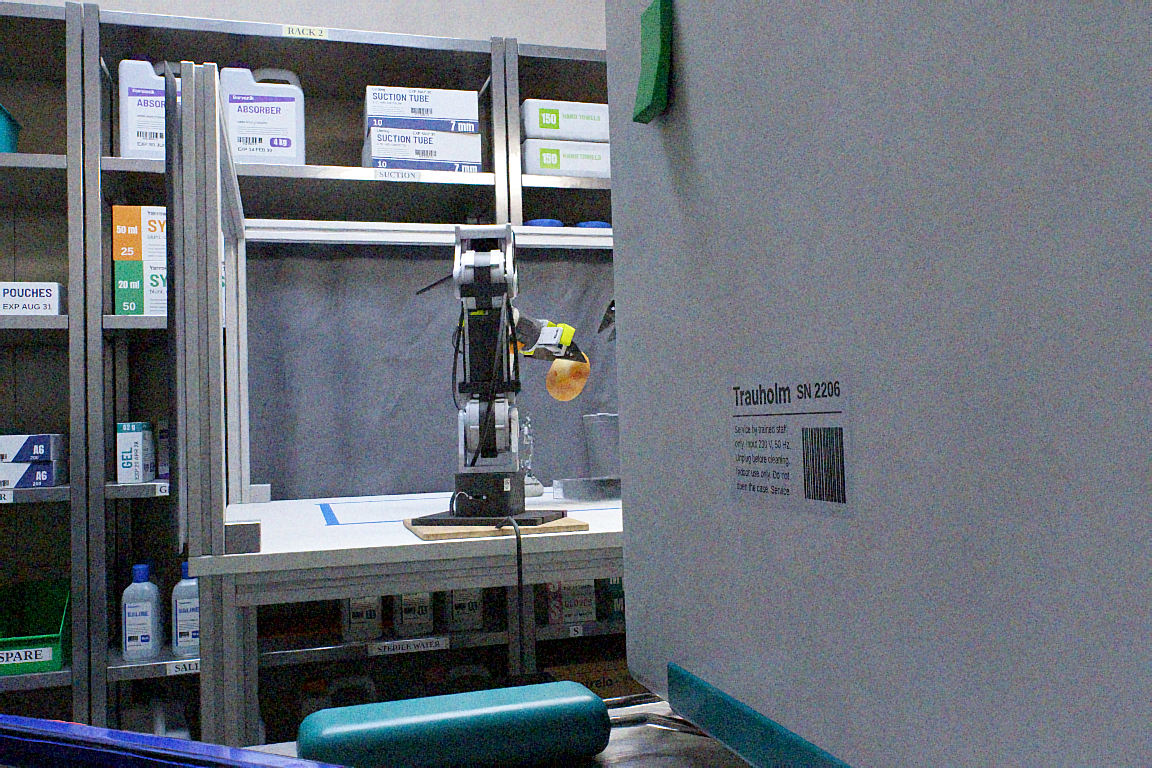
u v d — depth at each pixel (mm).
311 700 2230
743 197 304
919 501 223
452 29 2769
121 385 2438
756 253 297
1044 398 186
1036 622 189
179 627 2134
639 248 392
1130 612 168
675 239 357
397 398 2117
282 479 2041
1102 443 173
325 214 2597
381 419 2097
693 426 344
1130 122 166
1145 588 165
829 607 261
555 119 2430
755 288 298
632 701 403
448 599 2309
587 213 2687
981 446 203
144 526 2478
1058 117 182
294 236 2020
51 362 2438
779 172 282
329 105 2664
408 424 2125
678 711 360
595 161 2454
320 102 2658
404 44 2298
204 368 1145
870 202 240
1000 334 197
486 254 1327
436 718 352
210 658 1132
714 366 327
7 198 2320
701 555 340
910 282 225
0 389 2403
